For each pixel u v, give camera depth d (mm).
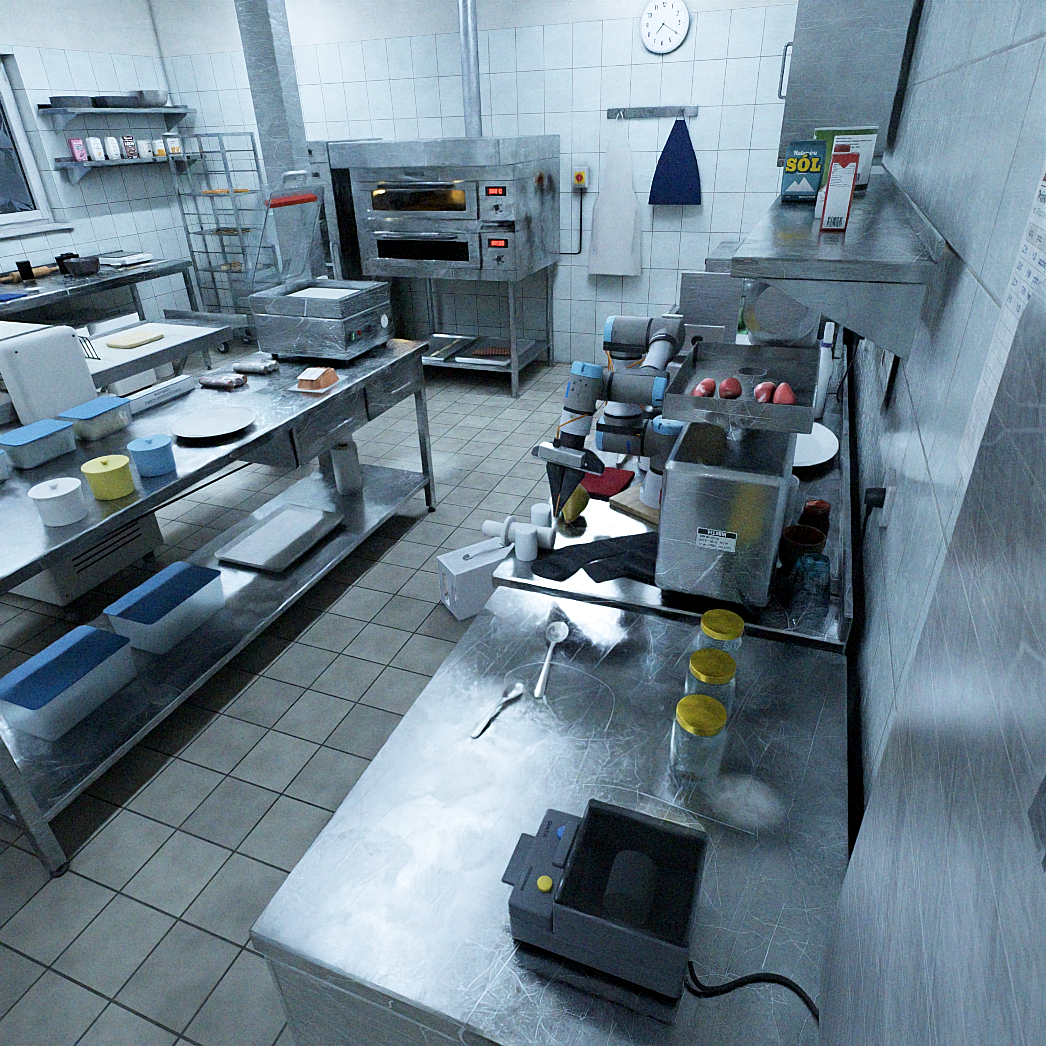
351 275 5243
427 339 5686
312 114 5522
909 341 1101
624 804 993
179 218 6168
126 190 5661
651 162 4806
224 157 5340
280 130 2993
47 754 1970
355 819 985
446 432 4493
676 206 4876
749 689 1184
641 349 1587
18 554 1646
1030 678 125
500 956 816
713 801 992
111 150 5285
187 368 5908
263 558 2818
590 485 1842
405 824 975
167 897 1802
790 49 4247
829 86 2436
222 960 1660
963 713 159
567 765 1056
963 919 137
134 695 2167
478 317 5807
